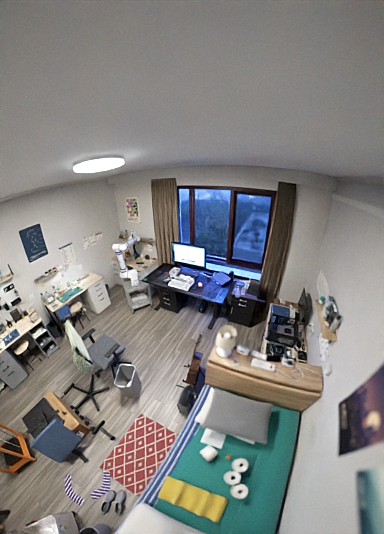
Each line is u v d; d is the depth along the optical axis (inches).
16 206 75.54
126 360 99.53
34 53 2.99
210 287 118.22
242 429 44.87
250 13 2.63
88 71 6.12
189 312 139.10
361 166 26.74
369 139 11.77
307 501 17.19
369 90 4.59
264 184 93.67
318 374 50.64
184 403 63.67
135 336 117.29
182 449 45.06
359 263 44.41
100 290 133.61
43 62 3.81
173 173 109.02
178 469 38.26
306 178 75.16
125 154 43.27
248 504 24.88
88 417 64.87
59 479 33.17
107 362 78.51
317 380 48.61
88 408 69.31
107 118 15.47
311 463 26.99
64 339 109.69
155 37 4.37
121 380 78.54
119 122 17.66
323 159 33.75
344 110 8.53
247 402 53.33
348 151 20.05
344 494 11.14
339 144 18.38
